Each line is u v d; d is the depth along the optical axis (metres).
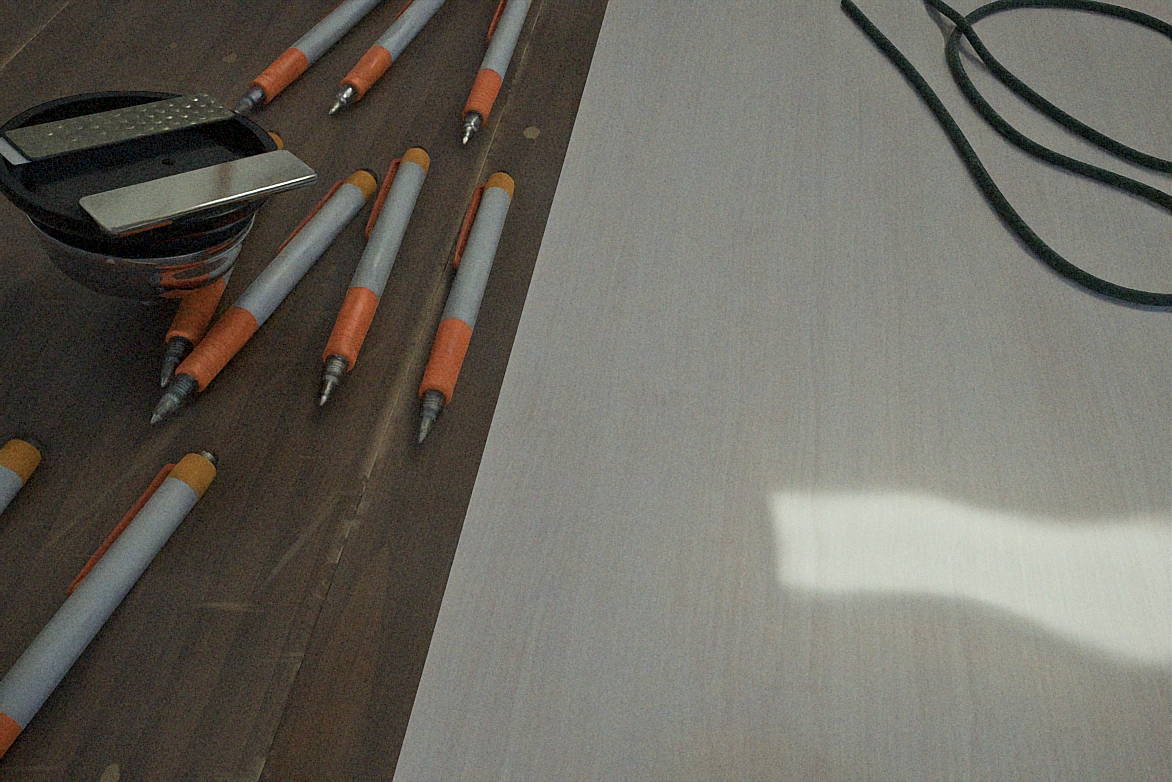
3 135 0.327
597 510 0.320
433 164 0.437
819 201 0.433
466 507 0.319
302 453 0.330
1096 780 0.270
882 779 0.267
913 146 0.465
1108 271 0.412
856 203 0.433
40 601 0.289
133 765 0.260
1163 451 0.349
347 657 0.283
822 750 0.271
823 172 0.447
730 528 0.318
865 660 0.290
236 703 0.272
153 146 0.355
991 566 0.314
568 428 0.342
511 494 0.322
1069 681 0.289
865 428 0.349
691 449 0.338
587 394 0.352
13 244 0.389
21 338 0.357
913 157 0.459
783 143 0.461
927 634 0.297
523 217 0.417
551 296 0.384
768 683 0.284
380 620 0.291
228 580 0.297
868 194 0.438
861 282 0.399
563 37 0.515
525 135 0.456
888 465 0.338
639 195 0.429
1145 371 0.375
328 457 0.329
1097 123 0.486
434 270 0.392
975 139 0.471
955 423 0.352
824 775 0.267
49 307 0.368
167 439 0.331
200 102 0.366
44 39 0.488
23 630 0.283
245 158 0.340
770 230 0.418
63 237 0.355
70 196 0.324
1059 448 0.347
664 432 0.343
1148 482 0.339
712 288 0.392
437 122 0.459
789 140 0.462
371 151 0.441
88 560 0.299
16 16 0.501
